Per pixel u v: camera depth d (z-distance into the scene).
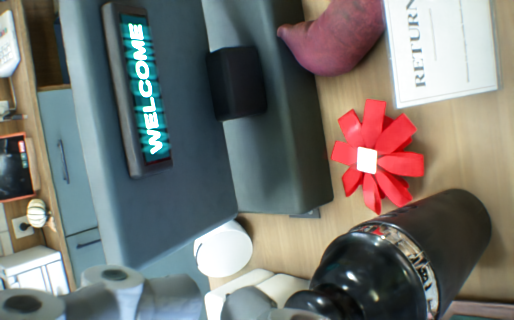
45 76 1.944
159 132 0.405
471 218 0.392
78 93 0.368
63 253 1.649
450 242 0.343
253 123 0.573
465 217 0.385
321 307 0.274
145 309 0.102
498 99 0.402
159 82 0.442
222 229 0.693
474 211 0.405
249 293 0.117
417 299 0.295
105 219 0.377
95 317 0.089
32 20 1.907
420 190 0.485
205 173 0.497
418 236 0.324
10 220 1.814
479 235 0.391
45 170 1.618
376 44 0.491
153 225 0.411
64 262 1.653
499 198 0.418
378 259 0.302
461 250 0.351
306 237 0.635
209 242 0.696
